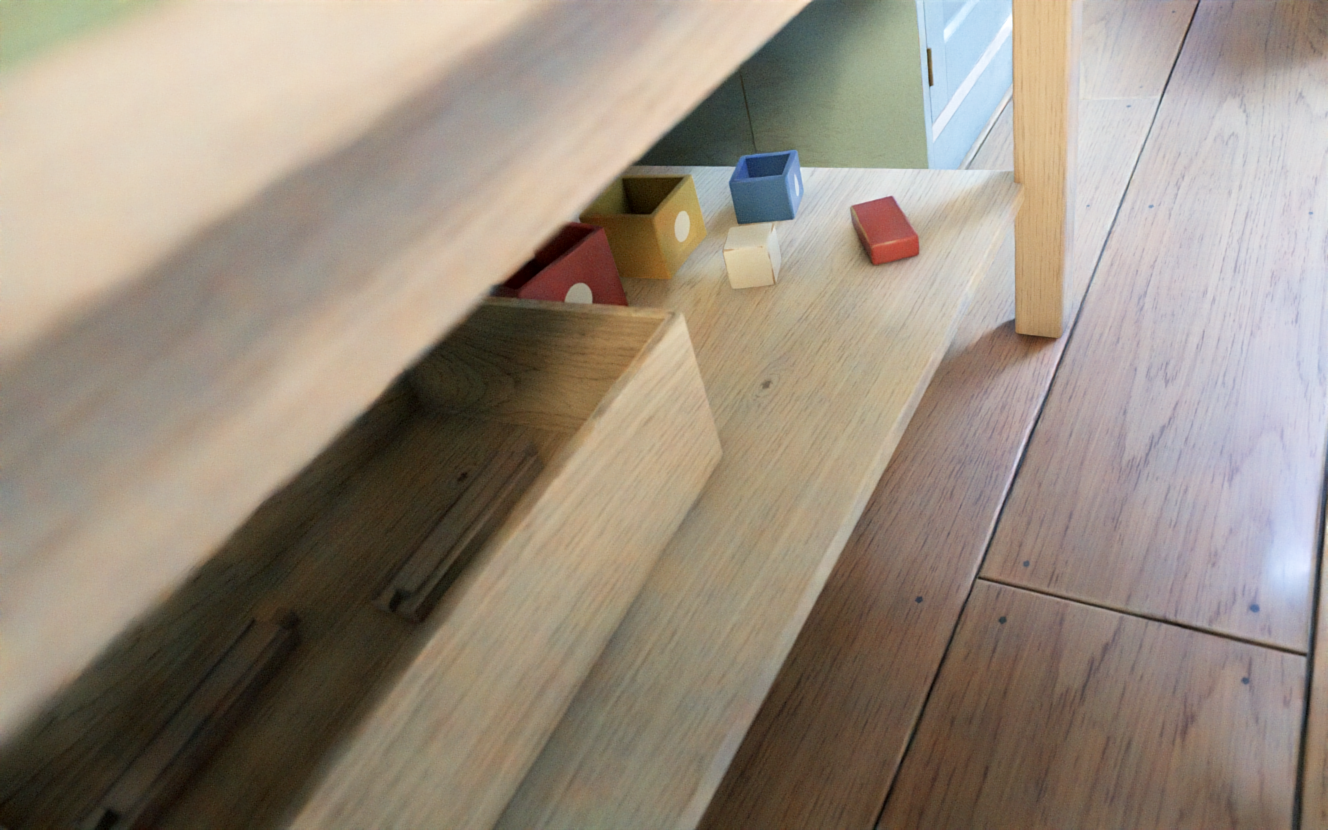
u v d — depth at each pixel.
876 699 0.636
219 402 0.171
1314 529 0.653
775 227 0.843
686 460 0.571
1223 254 0.919
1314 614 0.612
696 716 0.468
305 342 0.185
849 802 0.584
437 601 0.565
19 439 0.143
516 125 0.225
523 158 0.229
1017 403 0.828
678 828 0.425
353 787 0.360
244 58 0.118
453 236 0.214
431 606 0.561
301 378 0.185
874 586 0.711
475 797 0.429
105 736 0.544
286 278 0.179
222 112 0.117
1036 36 0.710
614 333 0.574
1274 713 0.561
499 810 0.447
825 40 1.045
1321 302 0.830
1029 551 0.700
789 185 0.825
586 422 0.483
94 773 0.527
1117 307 0.897
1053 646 0.633
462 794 0.420
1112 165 1.104
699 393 0.575
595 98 0.249
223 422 0.172
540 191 0.237
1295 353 0.790
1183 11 1.400
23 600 0.147
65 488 0.150
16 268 0.100
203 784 0.501
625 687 0.492
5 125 0.098
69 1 0.152
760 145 1.185
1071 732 0.583
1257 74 1.189
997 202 0.781
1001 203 0.778
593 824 0.436
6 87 0.102
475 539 0.589
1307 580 0.623
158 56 0.110
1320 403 0.740
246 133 0.120
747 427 0.634
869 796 0.584
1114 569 0.669
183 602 0.578
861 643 0.674
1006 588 0.679
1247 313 0.844
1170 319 0.864
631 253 0.815
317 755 0.498
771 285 0.768
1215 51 1.269
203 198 0.117
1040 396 0.827
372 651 0.547
